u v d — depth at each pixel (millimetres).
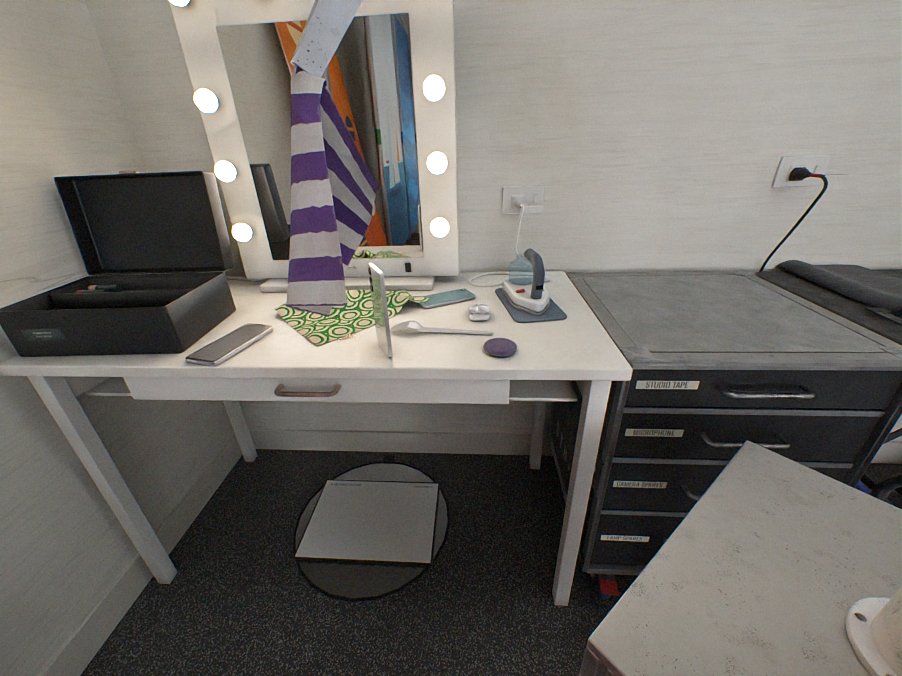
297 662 916
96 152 963
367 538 1181
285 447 1559
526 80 944
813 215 1036
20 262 801
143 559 1046
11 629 784
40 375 741
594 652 393
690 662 373
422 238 1017
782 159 975
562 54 915
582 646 922
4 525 772
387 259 1052
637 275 1070
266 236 1047
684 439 758
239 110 909
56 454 869
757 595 424
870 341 696
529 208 1073
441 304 918
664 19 872
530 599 1021
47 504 850
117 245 930
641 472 806
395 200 978
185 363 718
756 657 375
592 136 988
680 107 946
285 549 1176
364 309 903
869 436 725
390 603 1026
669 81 924
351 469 1446
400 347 741
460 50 926
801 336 722
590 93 946
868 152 961
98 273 915
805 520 503
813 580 436
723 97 931
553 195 1060
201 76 884
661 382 702
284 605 1032
